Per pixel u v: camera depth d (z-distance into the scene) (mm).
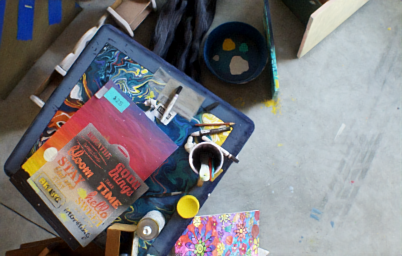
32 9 1656
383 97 1787
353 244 1721
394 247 1719
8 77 1734
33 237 1717
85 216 1126
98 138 1165
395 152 1762
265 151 1761
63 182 1137
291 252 1717
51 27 1757
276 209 1736
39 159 1143
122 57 1222
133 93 1211
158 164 1165
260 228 1728
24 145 1194
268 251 1718
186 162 1192
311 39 1652
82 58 1221
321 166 1755
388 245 1720
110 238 1063
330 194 1743
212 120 1204
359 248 1719
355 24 1822
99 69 1218
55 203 1125
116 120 1178
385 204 1739
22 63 1748
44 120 1202
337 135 1769
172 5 1736
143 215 1176
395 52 1810
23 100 1779
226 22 1729
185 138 1199
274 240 1722
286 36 1813
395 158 1760
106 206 1135
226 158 1193
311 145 1764
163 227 1173
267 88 1788
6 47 1661
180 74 1223
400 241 1722
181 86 1196
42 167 1140
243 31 1787
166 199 1181
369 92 1789
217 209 1735
